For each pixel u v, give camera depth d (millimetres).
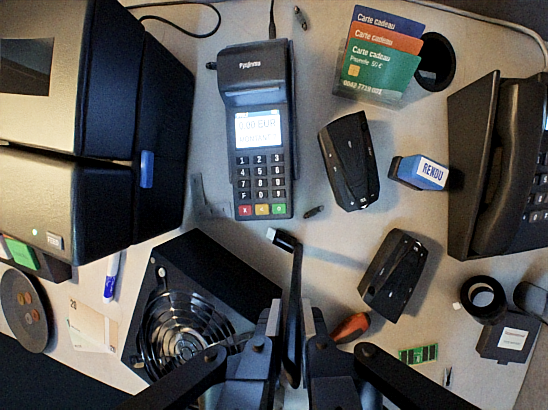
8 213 125
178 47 238
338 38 223
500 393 251
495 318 191
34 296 299
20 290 302
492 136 178
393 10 214
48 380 435
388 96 212
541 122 139
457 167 208
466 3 215
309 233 249
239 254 259
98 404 592
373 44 175
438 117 222
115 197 151
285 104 193
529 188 155
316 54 227
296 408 278
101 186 137
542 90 134
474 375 251
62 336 307
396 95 209
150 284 179
